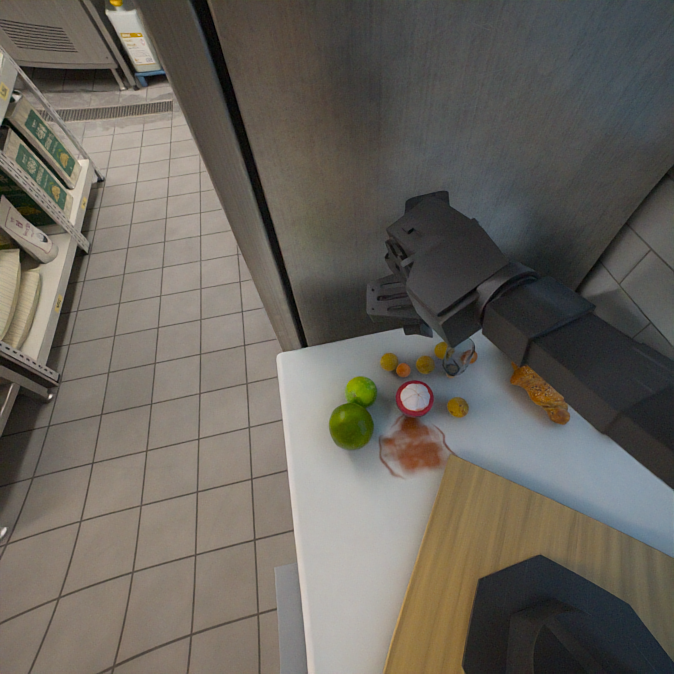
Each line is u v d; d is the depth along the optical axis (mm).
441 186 572
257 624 1196
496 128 514
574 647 377
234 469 1447
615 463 570
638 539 521
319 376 675
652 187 669
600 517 534
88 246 2148
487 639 453
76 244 2049
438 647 459
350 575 514
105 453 1517
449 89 459
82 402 1644
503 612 465
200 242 2137
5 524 1414
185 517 1370
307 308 750
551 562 488
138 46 2947
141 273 2034
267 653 1161
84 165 2362
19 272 1719
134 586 1275
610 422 181
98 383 1689
